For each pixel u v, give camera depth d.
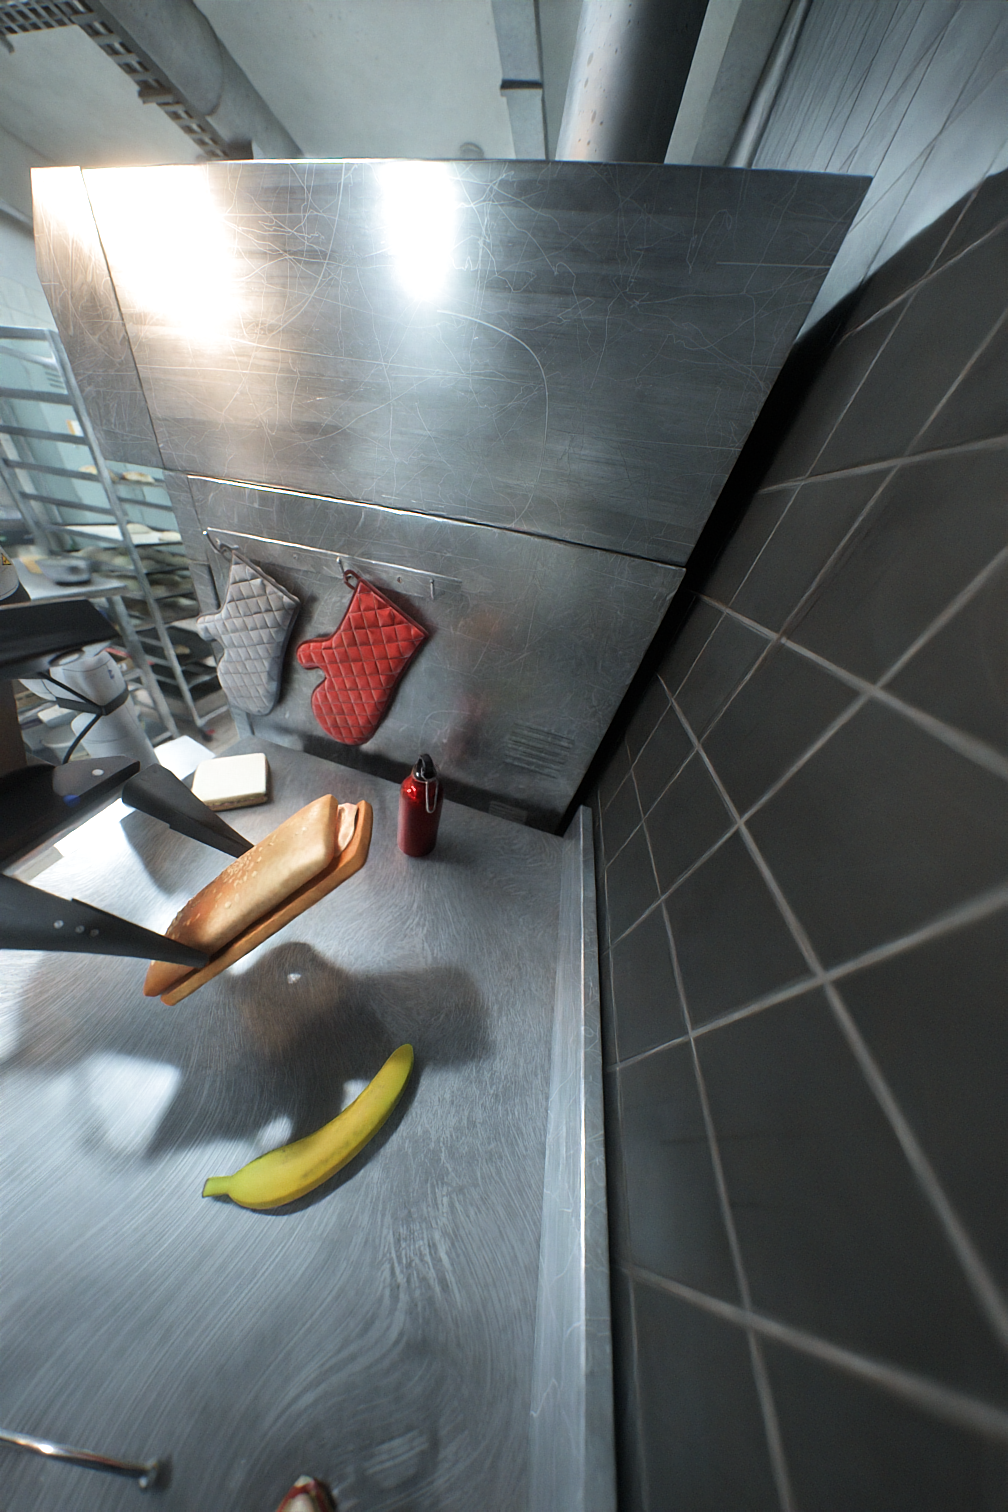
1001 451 0.129
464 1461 0.182
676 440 0.306
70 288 0.370
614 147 0.314
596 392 0.304
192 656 1.819
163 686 1.933
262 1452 0.176
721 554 0.356
